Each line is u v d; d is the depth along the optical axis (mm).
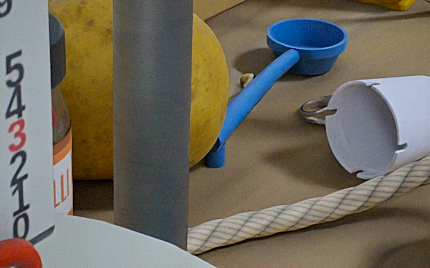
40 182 148
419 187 511
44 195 150
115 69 253
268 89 557
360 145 531
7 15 135
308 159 529
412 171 480
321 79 599
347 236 476
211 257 460
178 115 255
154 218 263
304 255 463
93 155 476
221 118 486
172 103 252
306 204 475
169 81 250
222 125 492
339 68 611
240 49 627
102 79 461
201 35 479
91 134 468
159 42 245
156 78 249
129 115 254
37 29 140
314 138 545
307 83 595
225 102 487
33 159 146
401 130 496
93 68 460
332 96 519
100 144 472
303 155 532
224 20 660
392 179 479
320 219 476
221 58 484
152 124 253
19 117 142
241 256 462
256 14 669
